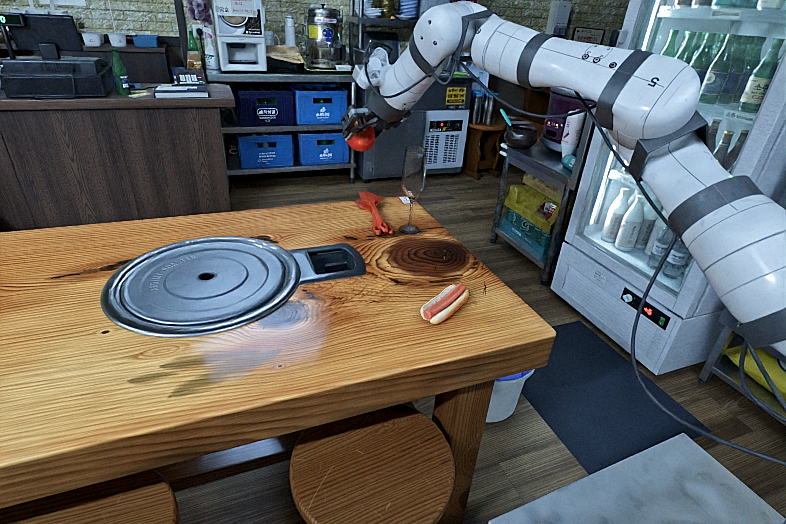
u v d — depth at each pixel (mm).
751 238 426
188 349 741
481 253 2634
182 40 3195
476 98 3550
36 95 2156
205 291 879
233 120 3106
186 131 2441
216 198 2671
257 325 806
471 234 2850
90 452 588
